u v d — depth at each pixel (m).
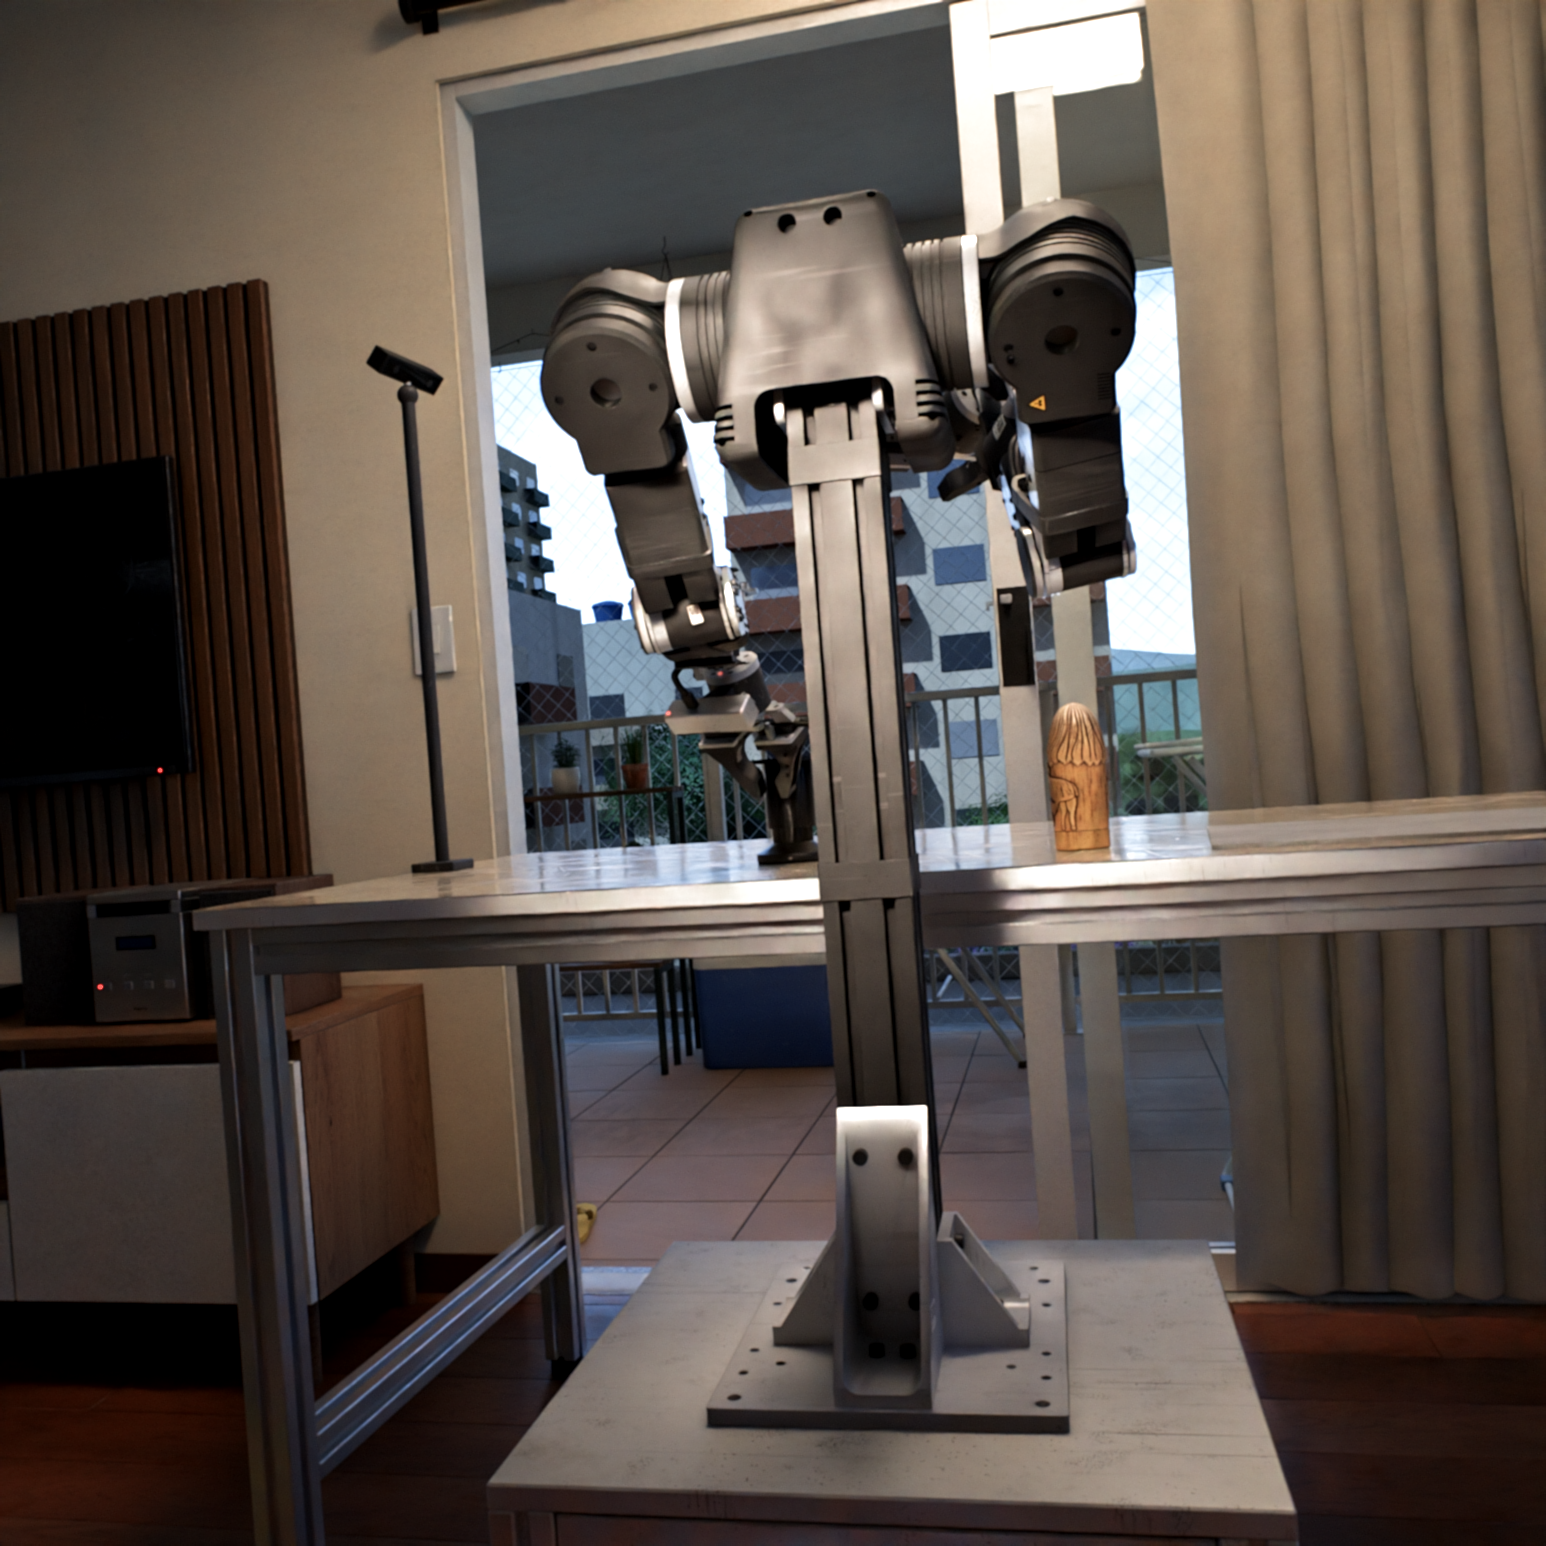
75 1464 1.874
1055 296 0.859
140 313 2.486
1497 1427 1.692
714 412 0.948
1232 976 2.103
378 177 2.407
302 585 2.456
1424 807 1.577
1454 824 1.218
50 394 2.531
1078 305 0.863
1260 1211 2.098
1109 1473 0.753
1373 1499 1.554
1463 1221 2.004
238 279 2.471
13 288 2.575
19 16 2.560
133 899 2.168
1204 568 2.097
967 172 2.206
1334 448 2.036
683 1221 2.717
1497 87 1.966
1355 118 2.010
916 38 3.208
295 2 2.435
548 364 0.929
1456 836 1.128
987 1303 0.904
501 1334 2.215
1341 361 2.018
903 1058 0.921
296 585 2.459
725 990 4.096
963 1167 2.942
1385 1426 1.715
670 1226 2.692
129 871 2.520
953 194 4.106
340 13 2.417
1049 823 1.847
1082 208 0.887
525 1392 1.994
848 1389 0.833
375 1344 2.213
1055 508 0.993
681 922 1.250
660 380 0.929
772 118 3.547
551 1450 0.826
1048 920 1.177
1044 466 0.969
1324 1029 2.050
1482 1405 1.750
